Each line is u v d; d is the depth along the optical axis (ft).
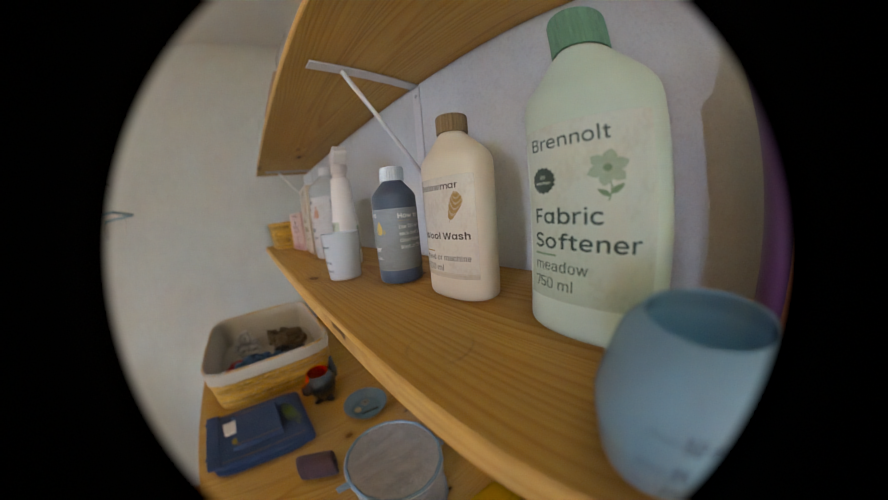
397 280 1.012
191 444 2.372
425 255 1.610
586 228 0.431
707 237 0.555
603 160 0.384
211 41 2.327
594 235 0.421
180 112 2.322
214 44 2.404
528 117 0.505
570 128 0.417
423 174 0.808
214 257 2.953
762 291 0.239
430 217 0.811
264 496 1.014
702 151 0.521
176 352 2.483
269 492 1.058
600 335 0.438
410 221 1.005
